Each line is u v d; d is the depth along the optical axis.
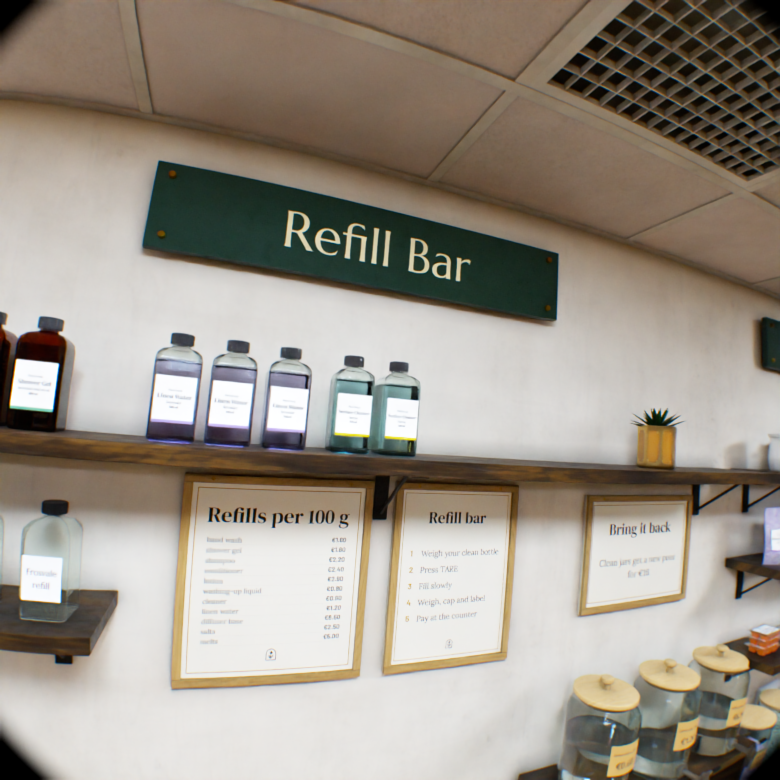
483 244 1.036
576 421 1.136
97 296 0.789
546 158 0.900
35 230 0.756
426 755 0.939
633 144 0.812
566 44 0.605
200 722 0.791
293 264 0.882
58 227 0.770
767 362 1.399
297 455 0.678
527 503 1.069
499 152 0.896
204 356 0.847
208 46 0.655
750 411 1.398
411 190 1.022
